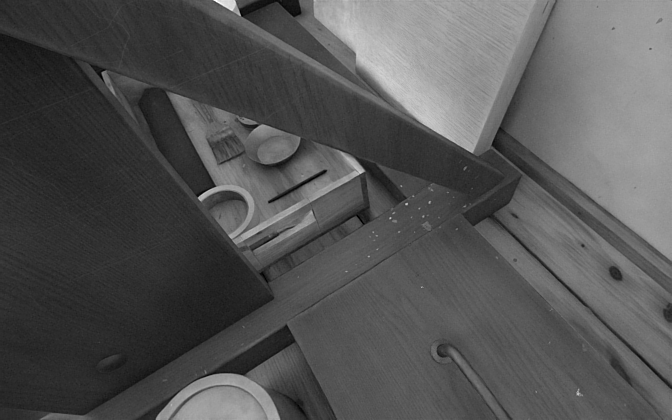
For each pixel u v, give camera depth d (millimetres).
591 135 434
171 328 340
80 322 270
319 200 457
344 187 466
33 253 210
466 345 338
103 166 196
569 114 445
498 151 563
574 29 387
